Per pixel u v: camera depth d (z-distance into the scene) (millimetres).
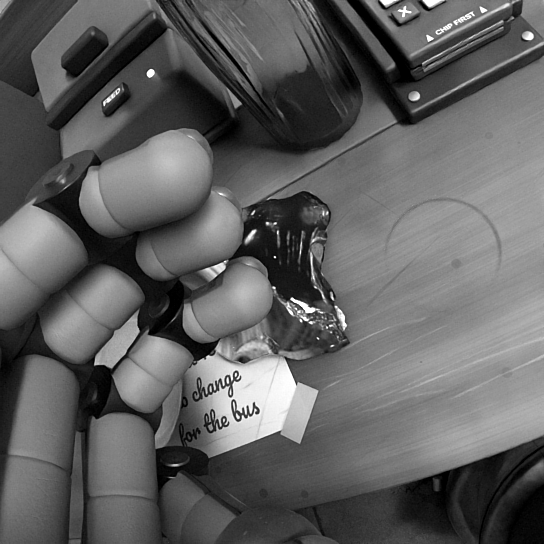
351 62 282
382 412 232
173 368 67
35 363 51
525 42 208
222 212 56
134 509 51
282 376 267
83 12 282
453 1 208
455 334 220
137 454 58
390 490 1041
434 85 234
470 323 217
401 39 221
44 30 458
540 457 503
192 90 267
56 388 51
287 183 291
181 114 284
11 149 387
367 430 234
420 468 215
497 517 511
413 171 247
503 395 201
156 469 62
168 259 58
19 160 392
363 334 246
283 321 248
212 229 55
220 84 322
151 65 264
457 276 224
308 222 264
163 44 263
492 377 206
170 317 65
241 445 272
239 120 324
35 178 405
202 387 296
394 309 239
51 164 438
